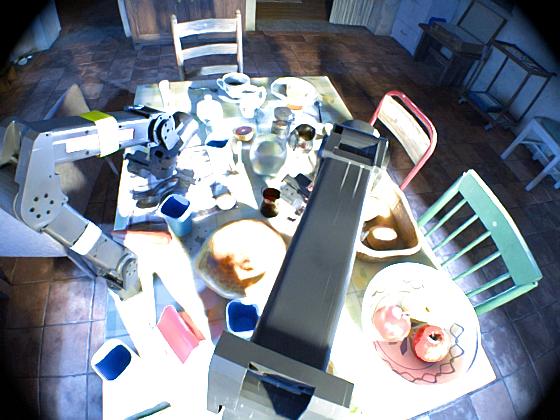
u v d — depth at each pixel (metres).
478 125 2.638
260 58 2.931
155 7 2.540
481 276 1.617
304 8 4.144
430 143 1.021
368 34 3.734
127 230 0.672
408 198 1.932
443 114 2.668
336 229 0.221
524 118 2.513
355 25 3.904
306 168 0.902
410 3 3.246
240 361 0.156
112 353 0.488
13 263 1.364
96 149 0.373
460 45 2.584
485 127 2.572
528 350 1.360
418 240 0.688
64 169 1.093
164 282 0.638
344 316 0.634
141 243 0.689
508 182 2.177
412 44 3.390
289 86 1.135
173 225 0.659
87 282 1.366
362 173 0.261
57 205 0.326
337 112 1.107
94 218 1.590
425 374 0.543
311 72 2.849
